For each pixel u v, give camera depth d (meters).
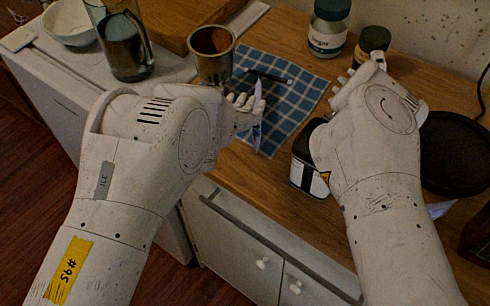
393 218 0.366
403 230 0.359
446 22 0.840
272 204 0.721
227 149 0.792
